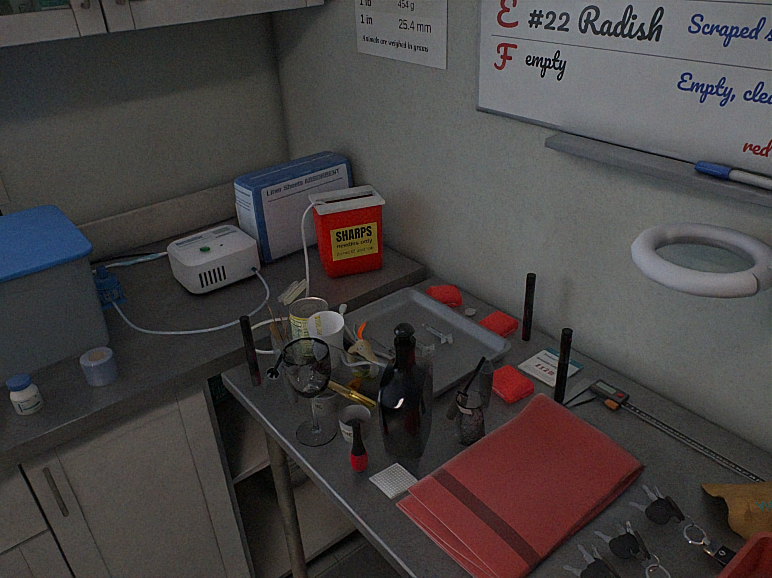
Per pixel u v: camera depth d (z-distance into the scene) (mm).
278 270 1529
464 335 1267
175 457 1294
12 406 1129
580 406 1076
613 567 810
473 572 801
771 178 832
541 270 1240
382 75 1414
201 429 1304
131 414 1185
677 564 810
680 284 764
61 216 1308
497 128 1198
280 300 1403
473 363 1186
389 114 1444
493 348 1221
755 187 824
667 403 1073
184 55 1596
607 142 1021
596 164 1052
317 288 1445
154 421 1228
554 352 1205
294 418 1082
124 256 1623
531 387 1101
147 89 1571
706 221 936
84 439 1143
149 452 1249
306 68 1651
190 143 1693
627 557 800
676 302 1025
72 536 1206
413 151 1423
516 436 989
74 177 1542
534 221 1208
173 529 1366
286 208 1520
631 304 1098
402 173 1485
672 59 878
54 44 1409
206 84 1660
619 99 964
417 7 1248
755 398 976
